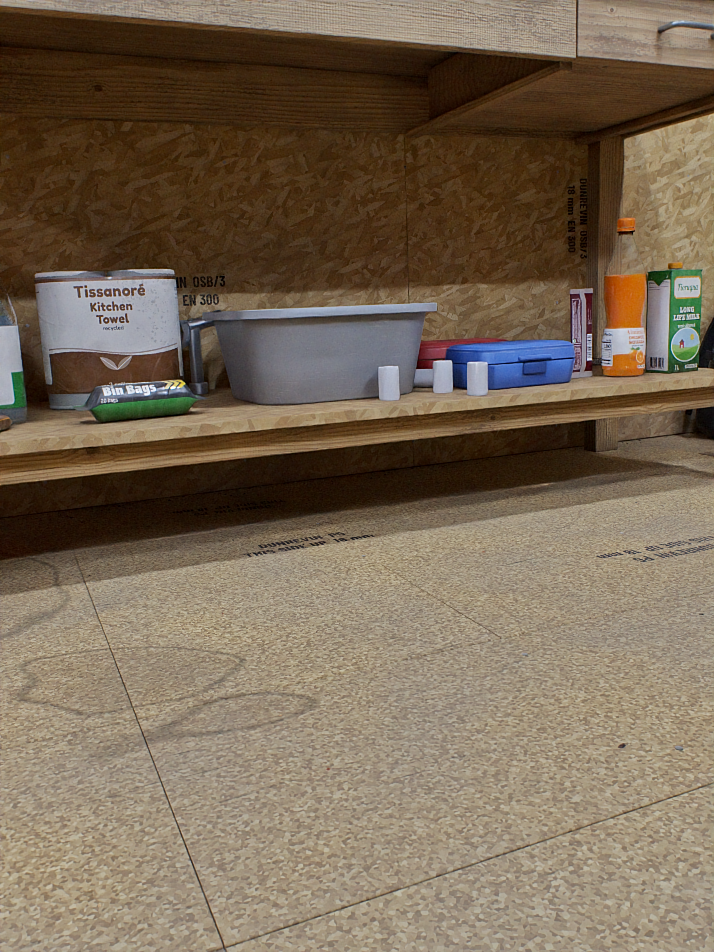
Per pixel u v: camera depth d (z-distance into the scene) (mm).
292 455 1828
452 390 1433
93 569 1260
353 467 1891
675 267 1591
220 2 1053
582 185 2004
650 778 654
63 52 1478
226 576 1200
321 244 1773
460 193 1881
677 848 569
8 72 1449
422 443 1950
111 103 1522
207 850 589
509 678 838
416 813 622
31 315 1573
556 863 559
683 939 488
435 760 693
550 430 2088
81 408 1192
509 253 1957
